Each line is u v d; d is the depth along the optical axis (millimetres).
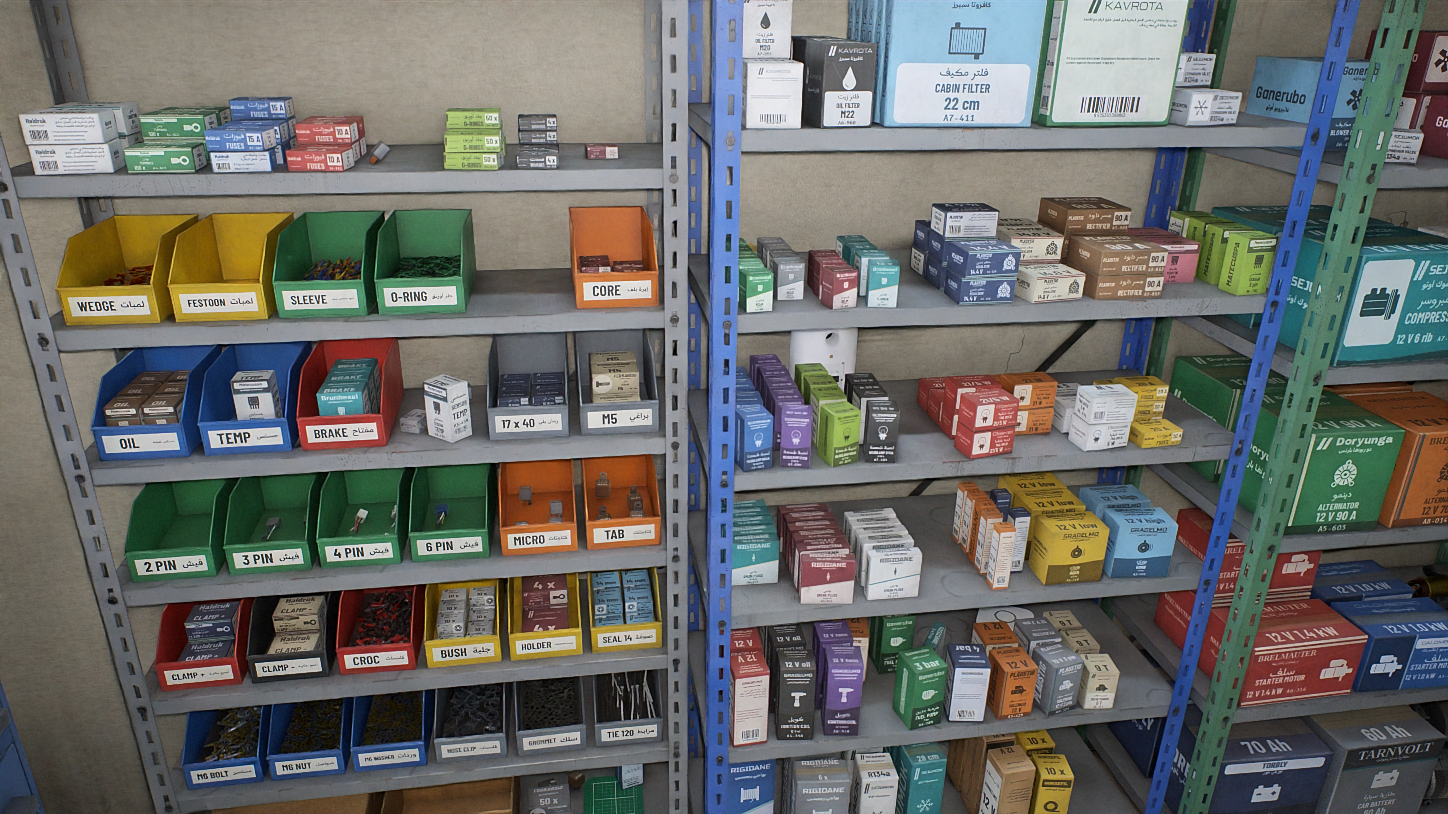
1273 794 2112
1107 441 1750
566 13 1698
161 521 1801
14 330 1750
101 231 1616
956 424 1776
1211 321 1940
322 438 1631
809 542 1810
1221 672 1957
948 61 1446
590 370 1826
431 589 1925
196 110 1536
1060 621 2124
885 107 1465
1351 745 2107
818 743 1901
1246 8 1891
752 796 2048
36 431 1825
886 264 1559
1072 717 1985
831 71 1421
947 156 1907
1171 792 2229
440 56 1691
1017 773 2032
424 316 1567
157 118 1469
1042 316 1623
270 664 1779
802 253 1907
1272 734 2136
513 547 1768
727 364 2000
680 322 1626
